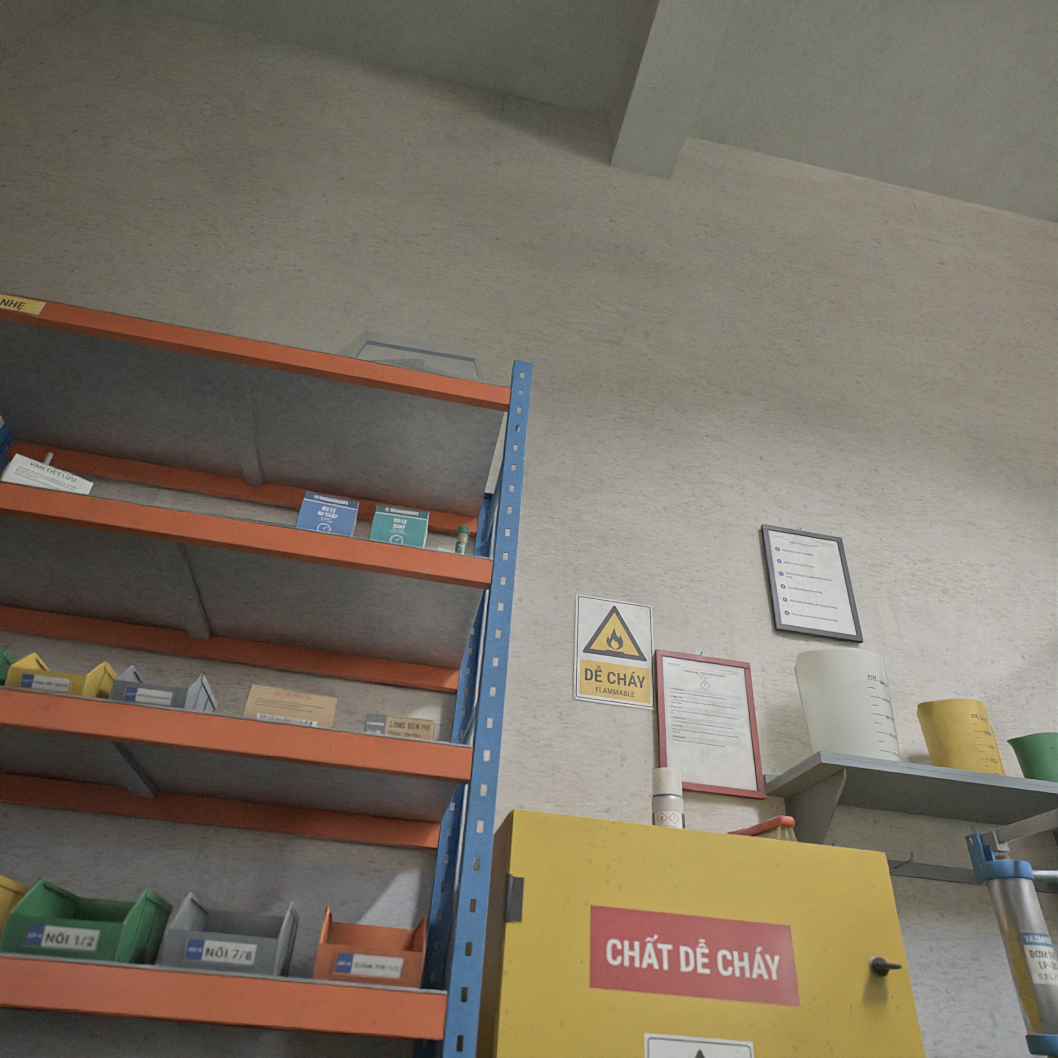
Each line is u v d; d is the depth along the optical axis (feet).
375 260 8.079
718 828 5.346
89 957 2.978
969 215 11.303
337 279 7.794
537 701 5.618
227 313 7.222
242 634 5.255
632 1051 3.167
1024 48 9.795
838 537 7.035
